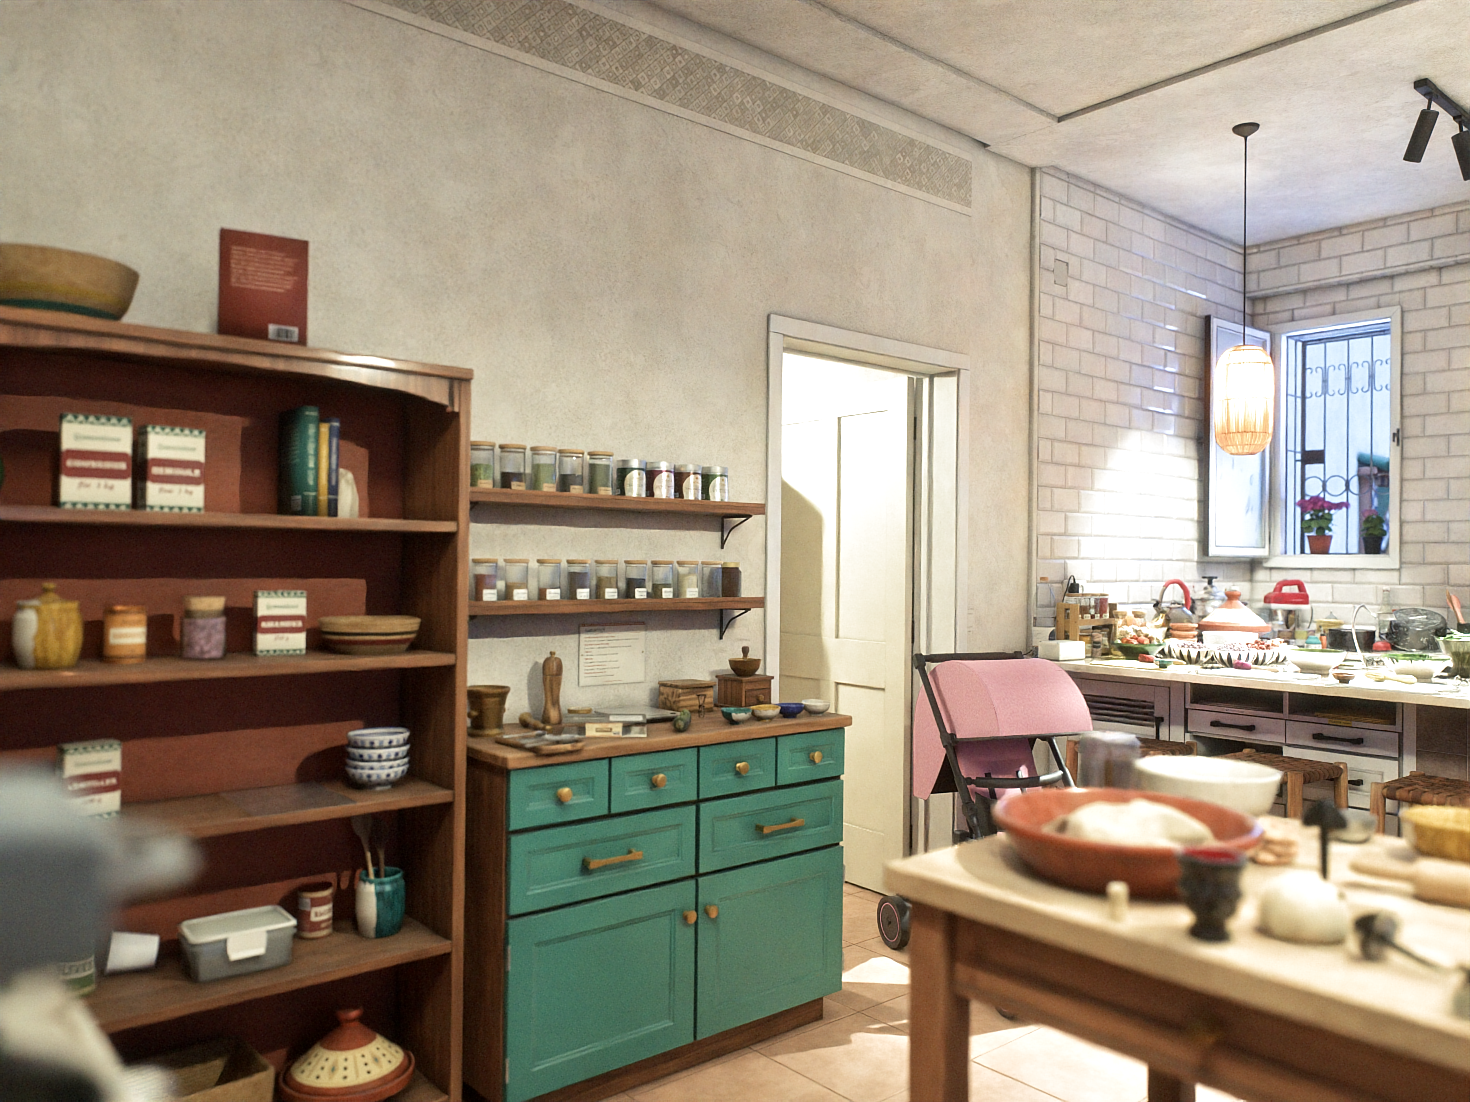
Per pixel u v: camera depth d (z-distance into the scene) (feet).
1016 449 14.674
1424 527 16.895
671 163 10.785
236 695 8.131
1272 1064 4.377
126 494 7.206
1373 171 15.087
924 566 13.966
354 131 8.737
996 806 5.777
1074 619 14.463
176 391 7.866
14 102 7.258
